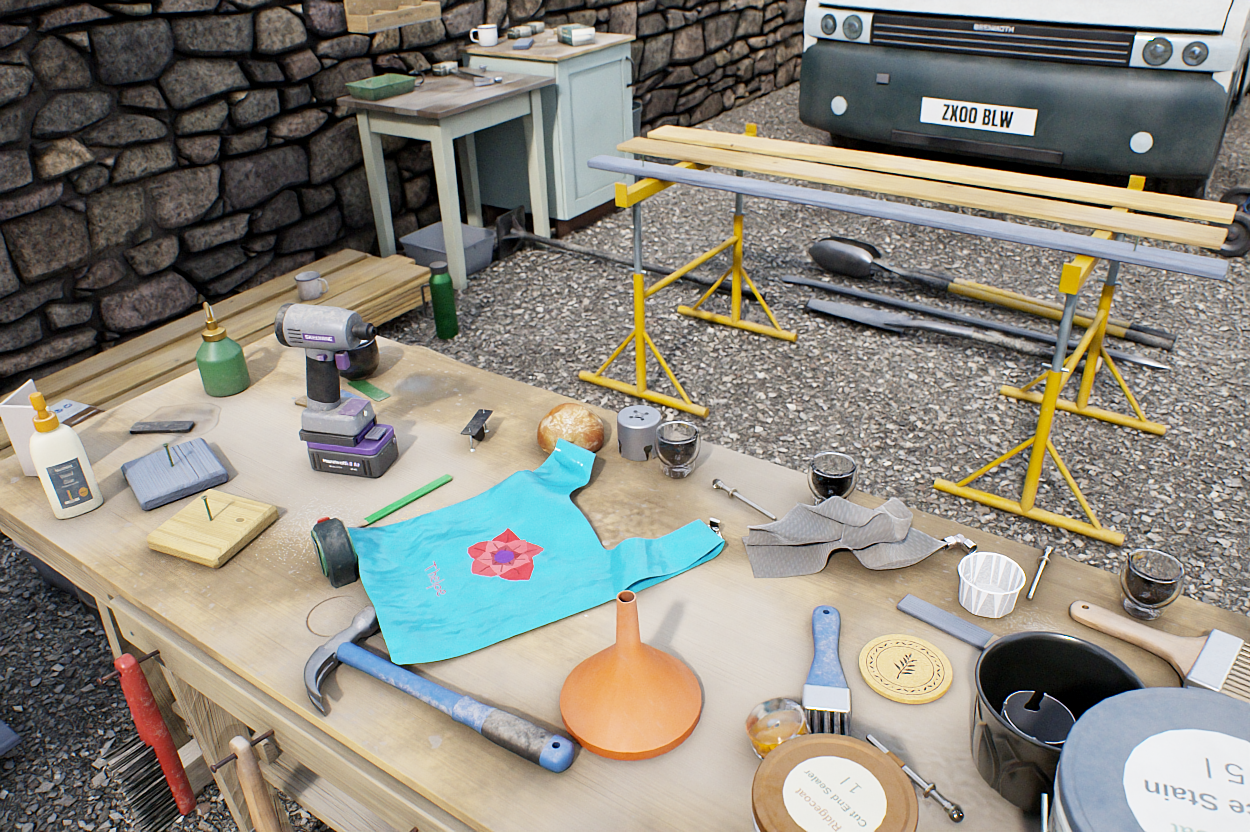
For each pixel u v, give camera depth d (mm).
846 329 3630
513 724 973
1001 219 4619
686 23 6045
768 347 3508
